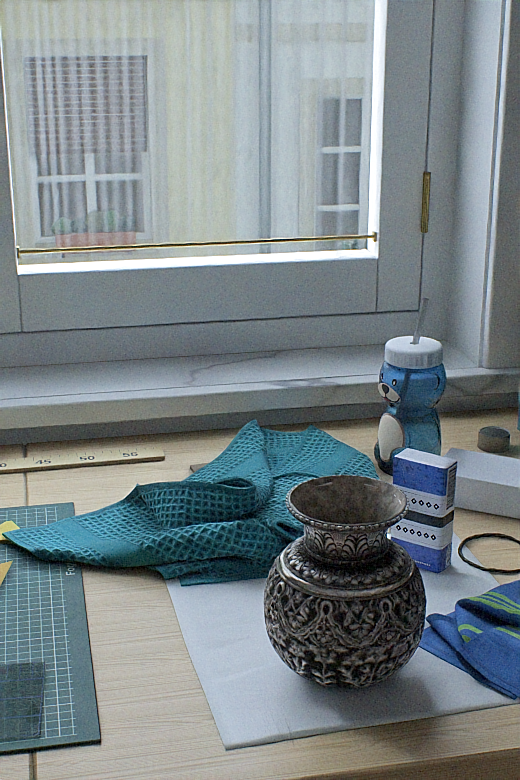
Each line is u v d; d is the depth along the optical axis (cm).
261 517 113.5
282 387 144.7
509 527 119.1
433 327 162.2
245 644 98.1
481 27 143.5
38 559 112.0
